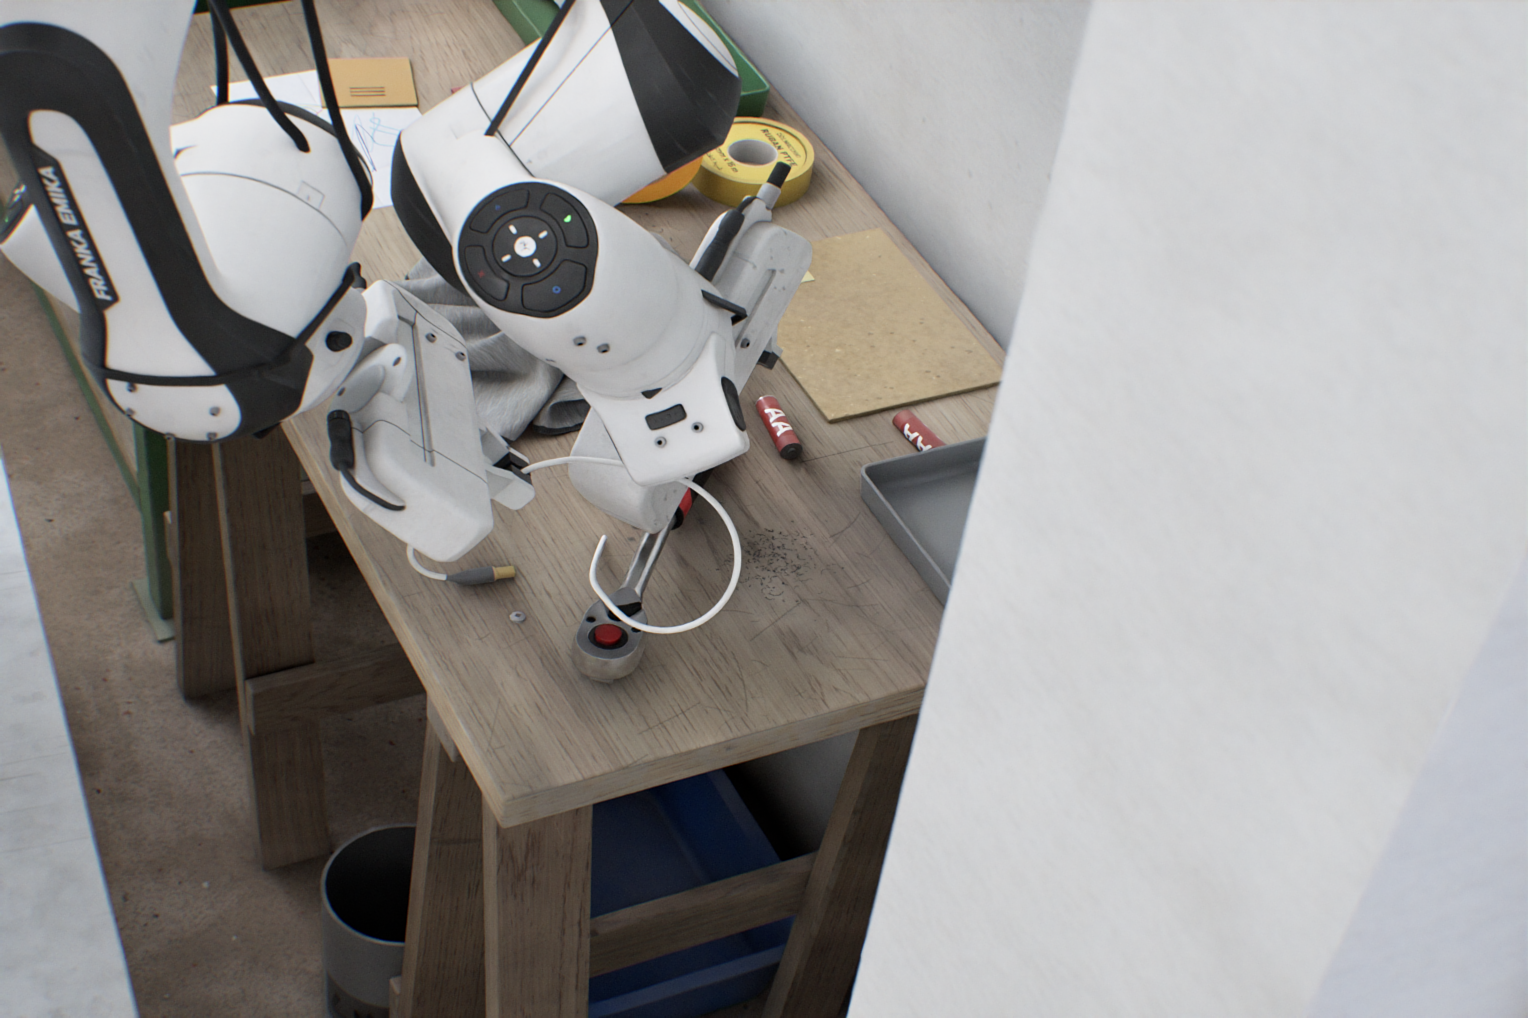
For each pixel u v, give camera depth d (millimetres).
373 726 2384
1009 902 870
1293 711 681
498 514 1512
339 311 1300
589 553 1494
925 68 1718
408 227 1297
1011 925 873
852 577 1500
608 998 2174
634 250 1239
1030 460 776
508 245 1219
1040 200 1627
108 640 2434
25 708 1355
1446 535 603
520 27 1889
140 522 2558
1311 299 626
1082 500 753
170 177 1073
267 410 1165
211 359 1131
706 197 1773
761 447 1580
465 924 1765
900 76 1752
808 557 1510
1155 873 772
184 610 2278
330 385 1313
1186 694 729
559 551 1493
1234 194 644
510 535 1499
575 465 1410
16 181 2673
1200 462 690
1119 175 690
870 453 1586
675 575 1487
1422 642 622
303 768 2187
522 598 1461
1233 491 680
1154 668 741
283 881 2239
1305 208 619
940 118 1717
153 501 2335
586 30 1265
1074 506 759
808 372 1633
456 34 1898
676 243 1729
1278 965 722
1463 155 562
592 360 1269
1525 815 683
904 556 1518
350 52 1866
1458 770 646
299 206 1181
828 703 1422
